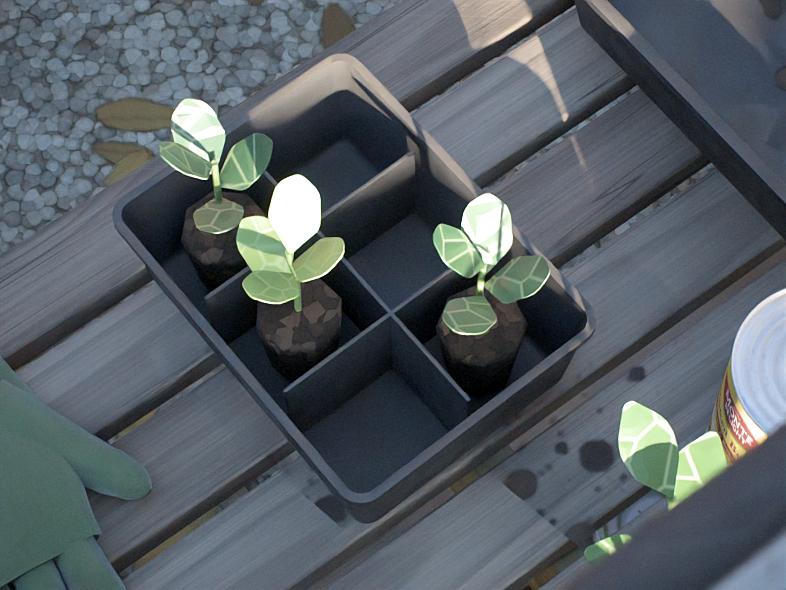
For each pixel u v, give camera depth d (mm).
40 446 857
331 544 854
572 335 858
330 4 1922
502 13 975
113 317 905
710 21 968
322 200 929
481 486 864
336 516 859
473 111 950
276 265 822
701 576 131
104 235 924
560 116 948
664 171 933
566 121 952
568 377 886
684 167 935
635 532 137
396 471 867
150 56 1901
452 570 847
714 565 131
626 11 972
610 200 926
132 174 939
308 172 936
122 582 837
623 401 880
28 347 904
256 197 907
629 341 894
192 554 853
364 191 870
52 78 1892
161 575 849
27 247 923
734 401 778
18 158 1853
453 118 948
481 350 837
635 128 944
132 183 937
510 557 849
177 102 1877
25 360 912
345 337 897
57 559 838
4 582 827
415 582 845
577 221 922
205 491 866
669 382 884
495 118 948
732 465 136
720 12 970
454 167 869
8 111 1877
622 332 896
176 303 890
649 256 913
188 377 899
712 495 135
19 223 1822
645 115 947
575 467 867
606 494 861
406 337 839
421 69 961
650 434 669
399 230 921
